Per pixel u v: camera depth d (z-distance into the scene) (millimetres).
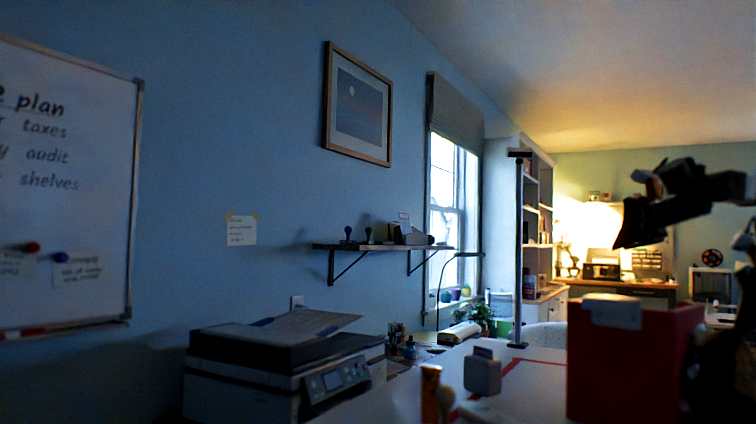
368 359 1333
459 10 2490
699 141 5364
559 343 2914
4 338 884
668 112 4248
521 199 1619
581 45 2879
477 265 3616
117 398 1140
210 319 1396
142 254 1206
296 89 1757
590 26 2622
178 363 1296
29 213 964
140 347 1197
